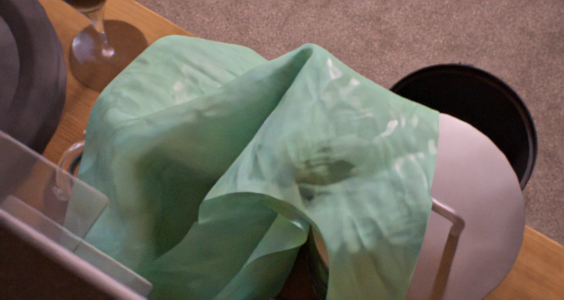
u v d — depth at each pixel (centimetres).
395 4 194.3
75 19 93.3
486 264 70.7
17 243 14.3
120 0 94.0
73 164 87.9
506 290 84.9
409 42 191.7
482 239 71.3
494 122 172.5
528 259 85.8
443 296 70.0
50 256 14.3
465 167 73.1
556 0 194.5
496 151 73.5
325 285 77.3
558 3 194.3
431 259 70.8
